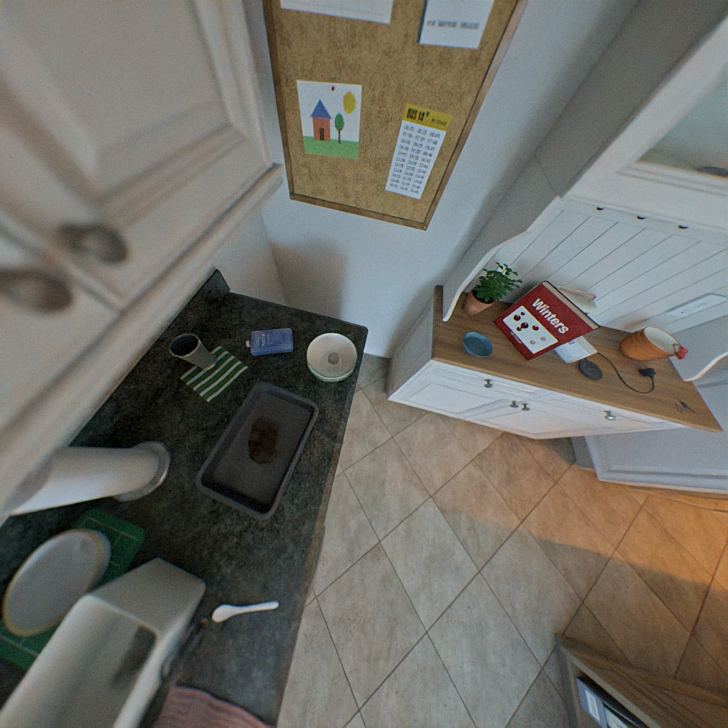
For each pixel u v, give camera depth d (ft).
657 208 1.388
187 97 0.734
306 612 3.425
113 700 1.179
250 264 3.108
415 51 1.576
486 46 1.489
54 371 0.575
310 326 2.548
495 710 3.120
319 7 1.516
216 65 0.827
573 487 4.700
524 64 1.529
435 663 3.288
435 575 3.783
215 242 0.965
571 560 4.065
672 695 2.851
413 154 2.076
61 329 0.580
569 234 2.326
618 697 2.612
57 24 0.447
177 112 0.716
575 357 2.722
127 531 1.521
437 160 2.073
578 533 4.288
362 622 3.427
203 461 1.777
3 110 0.415
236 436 1.875
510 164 1.993
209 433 1.884
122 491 1.468
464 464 4.727
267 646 1.328
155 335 1.898
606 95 1.306
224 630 1.344
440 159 2.061
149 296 0.755
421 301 3.781
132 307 0.727
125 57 0.560
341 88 1.820
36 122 0.470
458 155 1.989
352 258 3.347
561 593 3.819
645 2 1.211
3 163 0.431
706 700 2.979
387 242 2.970
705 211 1.347
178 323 2.066
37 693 0.985
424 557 3.890
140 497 1.599
